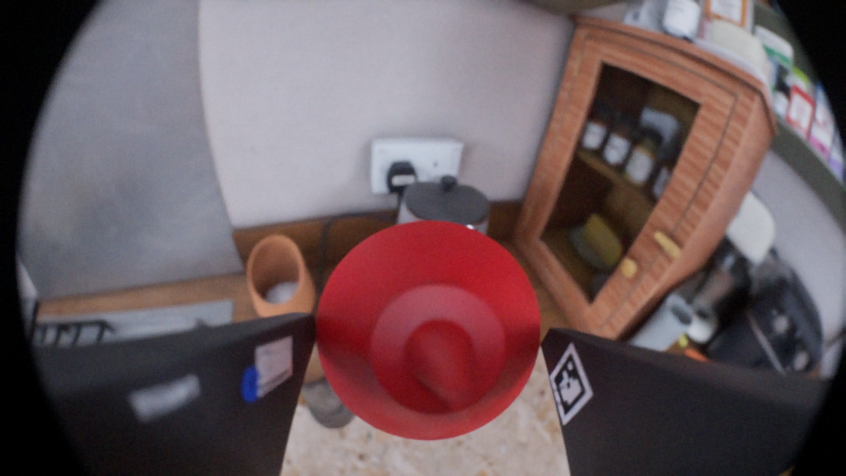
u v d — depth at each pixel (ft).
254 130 1.162
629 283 1.279
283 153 1.306
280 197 1.459
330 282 0.304
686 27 0.666
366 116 1.345
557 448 1.112
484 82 1.413
